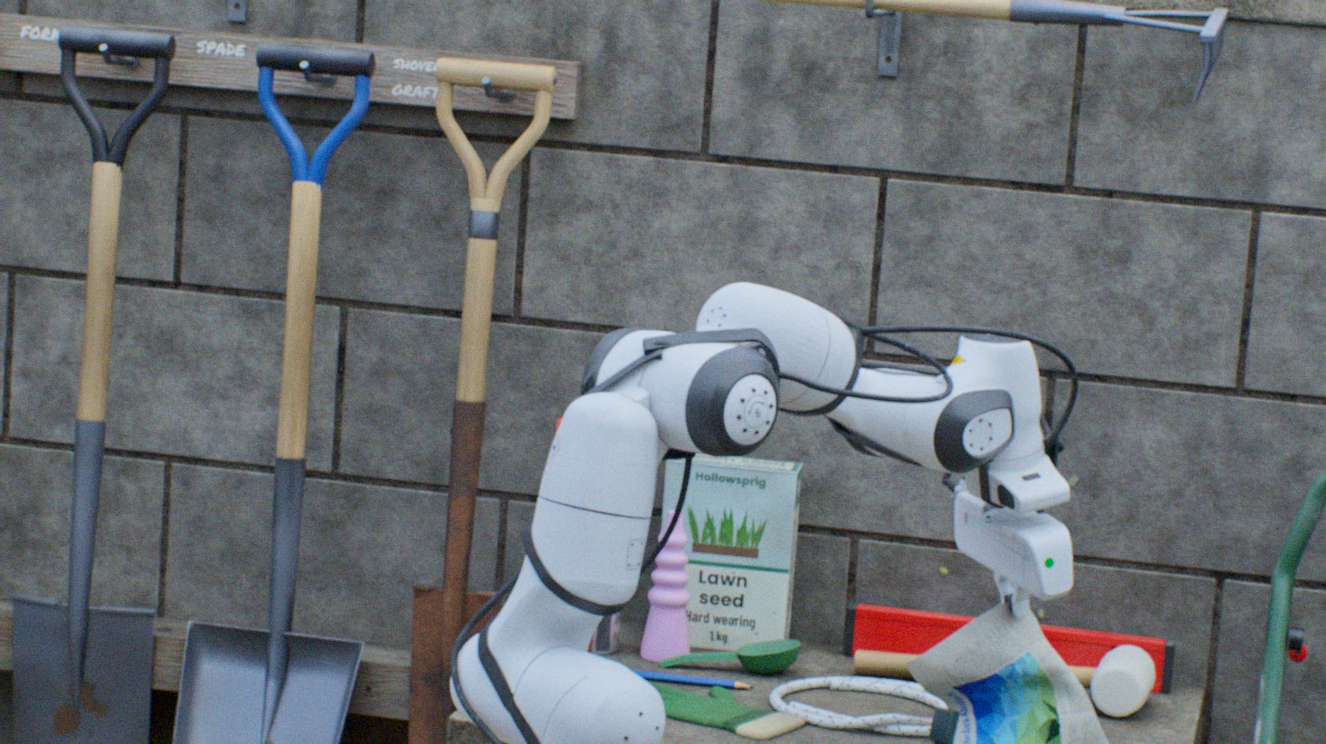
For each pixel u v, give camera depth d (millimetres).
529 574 3213
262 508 4297
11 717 4410
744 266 4123
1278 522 4029
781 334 3301
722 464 4058
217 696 4218
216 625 4213
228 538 4312
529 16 4136
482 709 3245
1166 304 4021
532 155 4160
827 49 4064
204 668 4225
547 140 4156
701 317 3327
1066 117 4016
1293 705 4056
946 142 4050
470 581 4252
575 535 3184
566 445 3200
